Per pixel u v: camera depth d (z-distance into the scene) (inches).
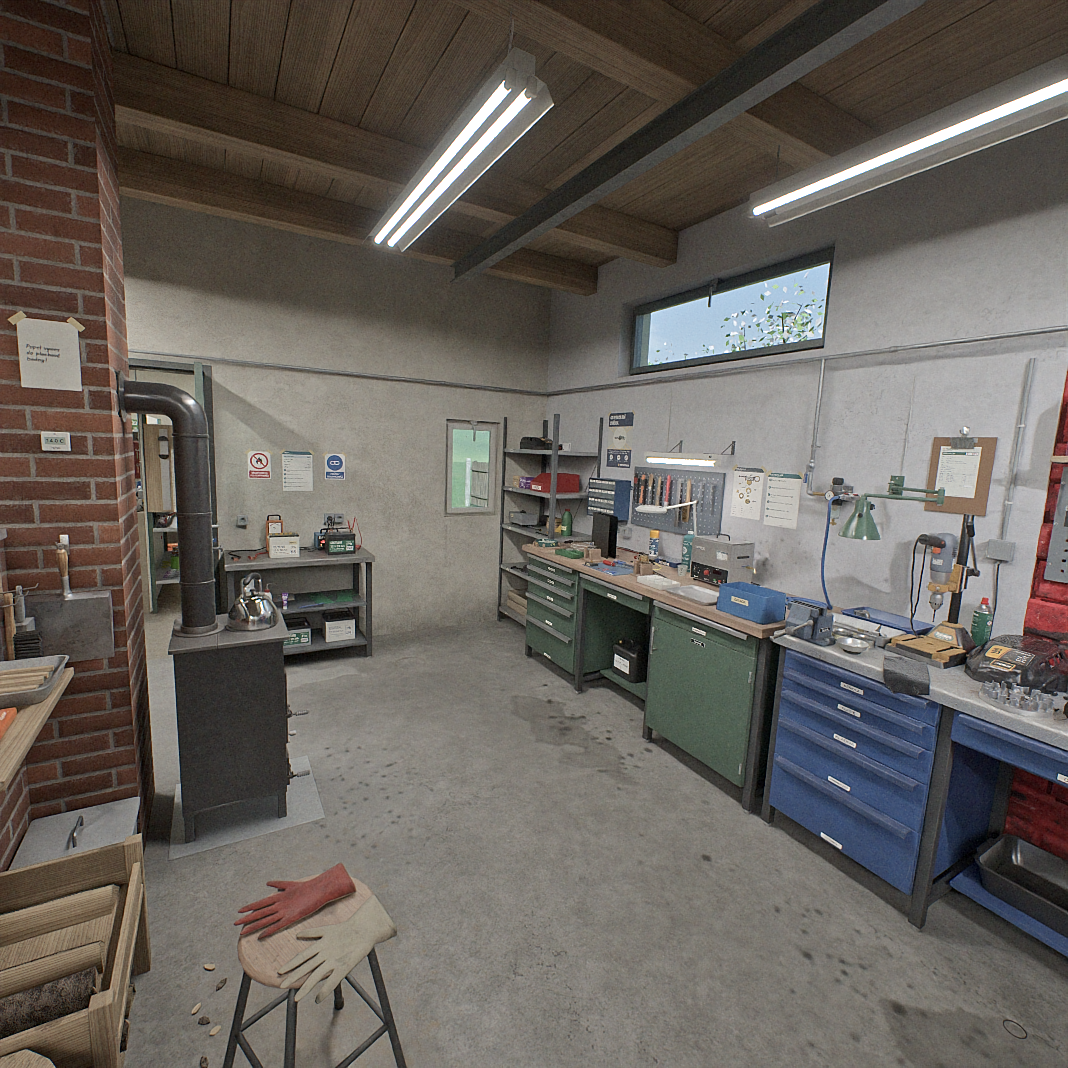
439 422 183.60
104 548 73.46
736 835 93.41
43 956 51.46
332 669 154.30
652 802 101.41
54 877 59.42
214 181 120.46
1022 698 66.06
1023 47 75.17
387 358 172.07
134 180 113.57
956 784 77.92
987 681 72.74
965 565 83.41
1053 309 79.84
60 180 65.99
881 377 101.06
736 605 99.07
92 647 72.42
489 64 83.67
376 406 172.49
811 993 65.92
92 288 69.01
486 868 83.66
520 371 196.00
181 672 81.83
